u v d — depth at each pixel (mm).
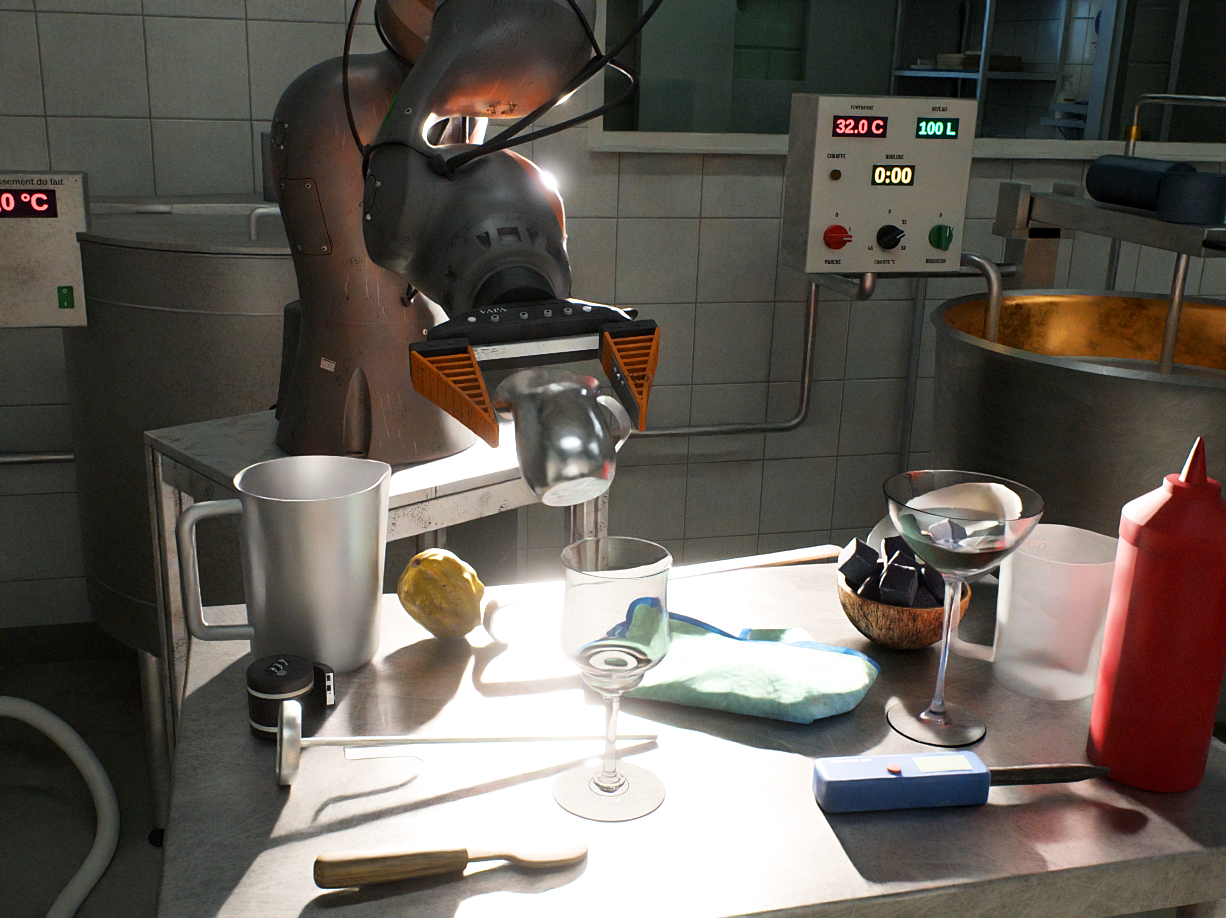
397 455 1453
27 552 2833
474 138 1441
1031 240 2643
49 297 2016
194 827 794
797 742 918
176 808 813
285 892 735
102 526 2152
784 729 935
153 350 1974
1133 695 859
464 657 1031
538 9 1023
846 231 2210
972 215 3166
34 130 2589
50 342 2716
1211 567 819
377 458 1447
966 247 3187
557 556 3156
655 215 2964
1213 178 2152
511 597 1055
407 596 1044
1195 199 2165
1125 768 873
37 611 2876
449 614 1037
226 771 857
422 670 1007
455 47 1008
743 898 744
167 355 1969
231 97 2663
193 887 737
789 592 1180
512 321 873
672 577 1094
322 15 2661
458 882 750
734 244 3033
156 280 1937
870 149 2190
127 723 2658
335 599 969
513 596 1057
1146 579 838
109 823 2225
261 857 767
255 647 995
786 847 794
